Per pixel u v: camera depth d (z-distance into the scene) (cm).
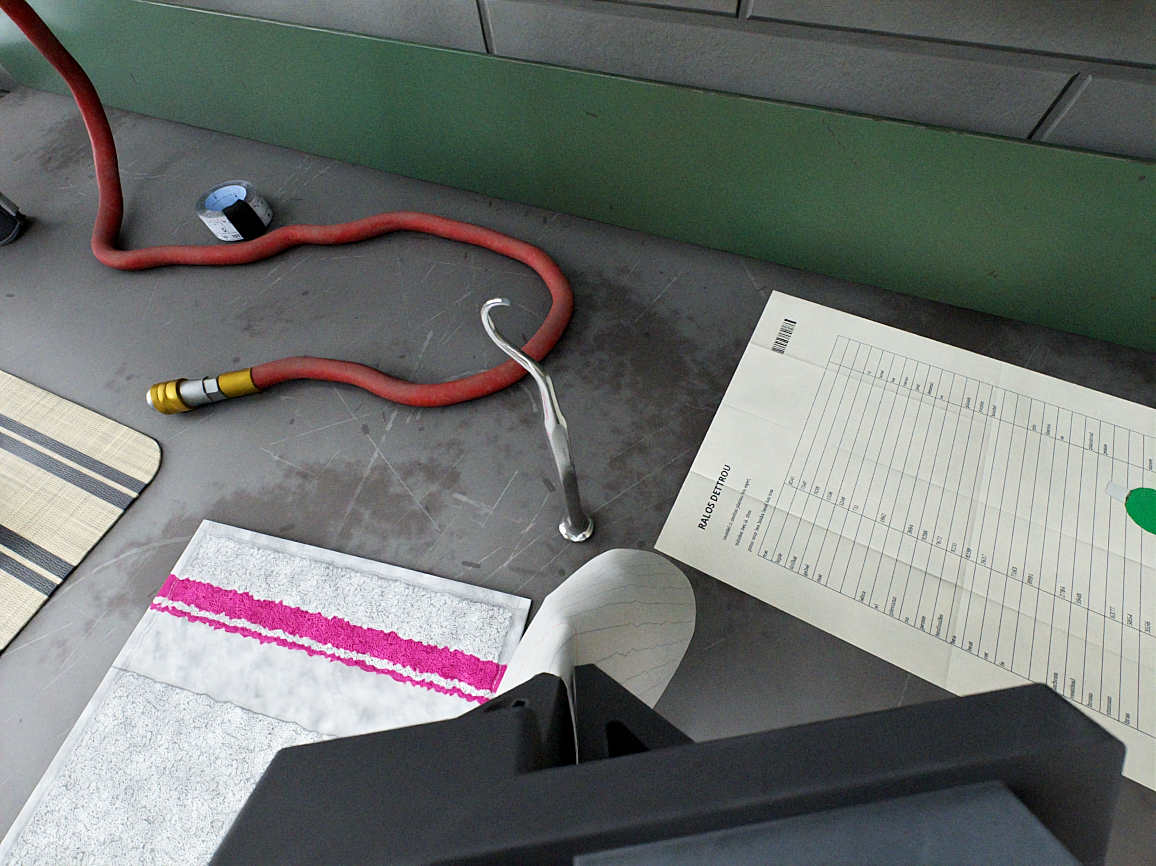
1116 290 32.2
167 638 28.9
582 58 38.5
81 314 42.8
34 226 49.0
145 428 36.7
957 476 31.2
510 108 38.5
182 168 52.3
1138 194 27.7
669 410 34.8
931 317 37.3
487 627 28.2
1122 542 28.7
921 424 33.1
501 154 42.5
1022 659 26.2
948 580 28.3
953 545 29.2
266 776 5.4
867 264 37.6
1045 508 29.9
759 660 27.0
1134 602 27.2
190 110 54.0
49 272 45.6
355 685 27.1
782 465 32.3
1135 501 29.7
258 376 36.1
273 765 5.6
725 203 38.1
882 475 31.5
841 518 30.4
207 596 30.0
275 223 47.0
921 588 28.2
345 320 40.6
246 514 32.9
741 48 33.9
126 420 37.1
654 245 42.6
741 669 26.8
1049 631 26.8
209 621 29.3
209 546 31.5
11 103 61.0
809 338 37.0
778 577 28.9
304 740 26.0
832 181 33.6
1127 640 26.4
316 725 26.3
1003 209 30.9
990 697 5.0
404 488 33.1
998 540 29.2
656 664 16.9
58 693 28.3
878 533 29.8
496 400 36.0
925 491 30.9
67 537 32.7
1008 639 26.7
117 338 41.2
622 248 42.7
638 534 30.7
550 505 31.9
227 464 34.8
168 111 55.6
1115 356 34.7
